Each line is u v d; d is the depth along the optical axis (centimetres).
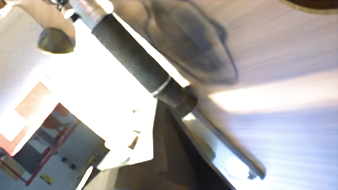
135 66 19.8
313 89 13.3
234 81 17.5
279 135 19.3
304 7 6.6
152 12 16.9
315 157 18.4
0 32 33.4
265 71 14.7
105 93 42.8
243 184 36.0
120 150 49.6
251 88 16.9
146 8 16.9
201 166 9.9
